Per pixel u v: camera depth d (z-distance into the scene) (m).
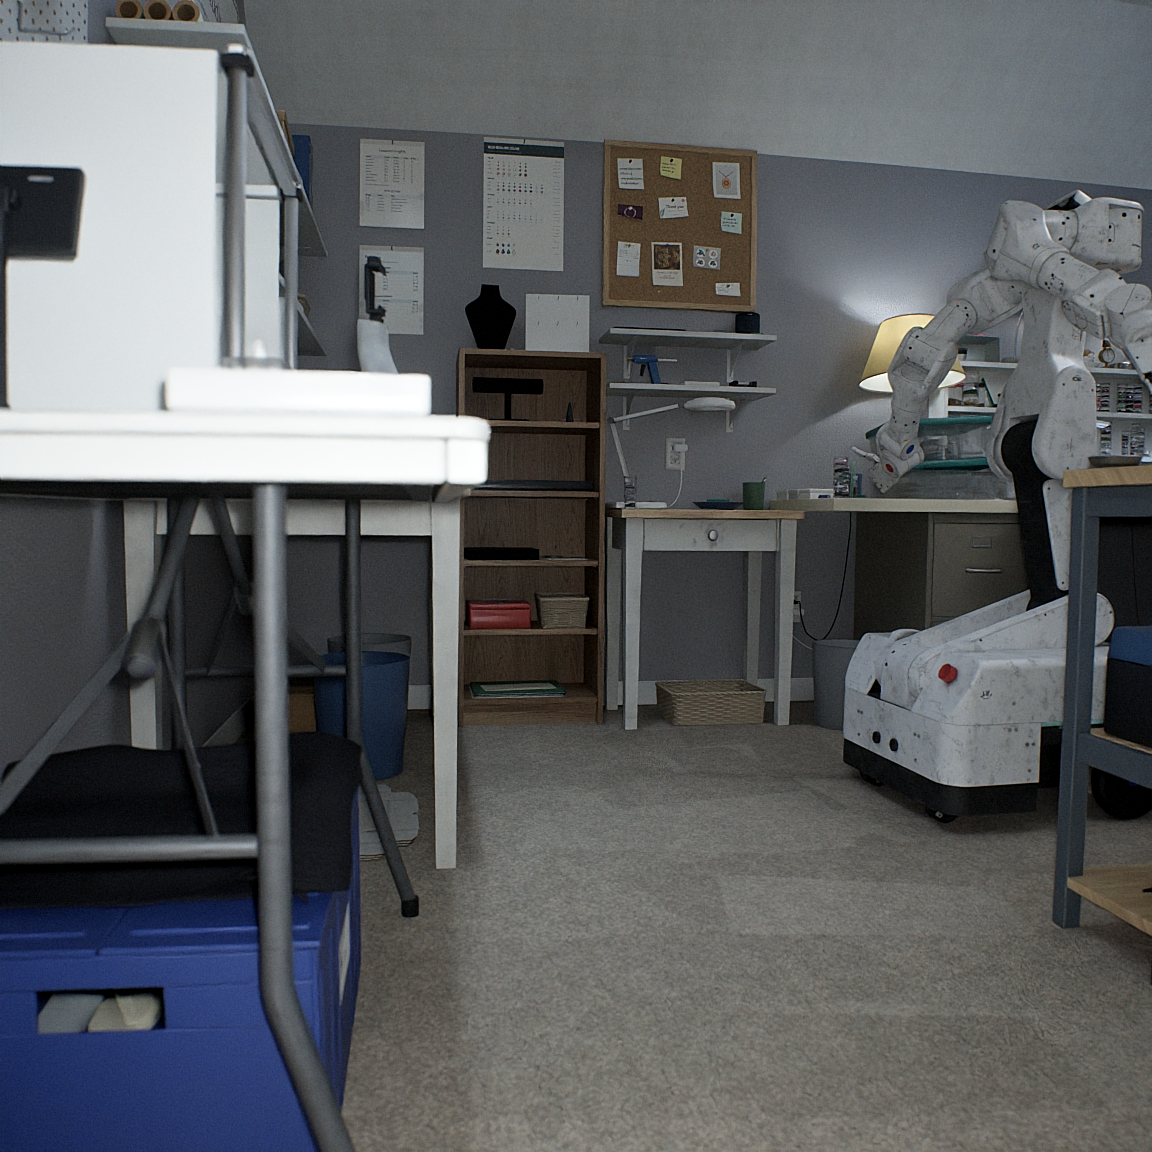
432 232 3.220
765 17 3.024
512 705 3.069
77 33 1.420
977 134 3.390
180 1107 0.827
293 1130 0.844
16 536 1.293
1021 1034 1.216
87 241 0.822
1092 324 1.745
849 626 3.525
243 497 1.511
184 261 0.836
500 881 1.746
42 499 1.384
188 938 0.837
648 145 3.297
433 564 1.767
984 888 1.714
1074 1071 1.128
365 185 3.173
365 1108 1.059
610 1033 1.227
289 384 0.616
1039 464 2.178
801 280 3.424
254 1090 0.836
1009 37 3.135
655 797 2.283
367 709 2.371
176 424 0.578
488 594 3.290
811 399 3.454
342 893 1.096
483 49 3.018
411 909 1.580
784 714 3.089
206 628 2.451
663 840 1.977
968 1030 1.229
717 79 3.162
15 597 1.290
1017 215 1.892
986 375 3.533
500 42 3.007
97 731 1.620
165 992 0.820
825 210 3.423
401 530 1.770
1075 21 3.111
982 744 1.991
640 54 3.077
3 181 0.718
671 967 1.412
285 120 2.297
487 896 1.675
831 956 1.448
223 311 1.201
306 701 2.930
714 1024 1.250
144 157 0.825
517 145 3.242
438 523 1.763
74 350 0.826
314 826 0.977
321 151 3.150
